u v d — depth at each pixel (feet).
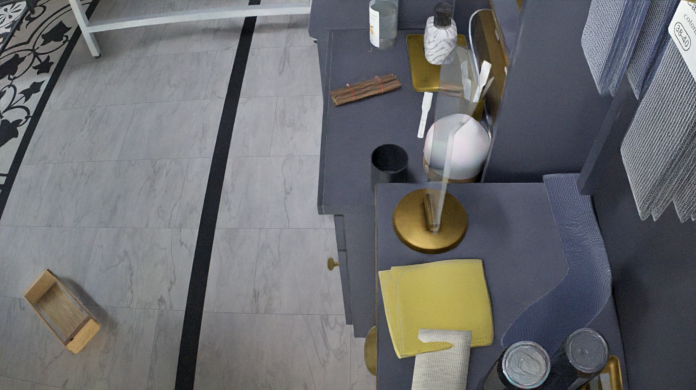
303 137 7.243
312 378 5.480
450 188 3.131
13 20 9.588
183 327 5.830
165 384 5.465
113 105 7.802
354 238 3.944
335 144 3.871
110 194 6.876
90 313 5.876
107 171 7.095
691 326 1.867
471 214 3.030
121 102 7.824
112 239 6.491
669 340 2.048
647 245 2.335
